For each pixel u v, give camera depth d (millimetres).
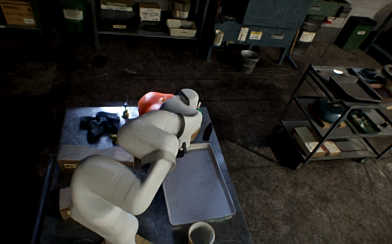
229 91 3335
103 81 3029
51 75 2940
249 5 3227
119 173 523
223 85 3407
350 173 2690
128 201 503
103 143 1332
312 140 2584
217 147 1452
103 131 1388
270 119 3082
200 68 3600
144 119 603
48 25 3694
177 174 1278
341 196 2455
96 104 2740
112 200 517
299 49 4343
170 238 1055
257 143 2757
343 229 2208
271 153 2689
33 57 3115
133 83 3101
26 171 2067
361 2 4615
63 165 1148
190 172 1300
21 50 3170
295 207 2277
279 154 2700
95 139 1340
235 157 2563
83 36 3653
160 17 3985
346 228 2220
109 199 520
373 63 4782
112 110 1511
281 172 2532
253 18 3364
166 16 4090
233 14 3630
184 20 3775
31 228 1781
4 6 3196
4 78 2771
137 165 1274
